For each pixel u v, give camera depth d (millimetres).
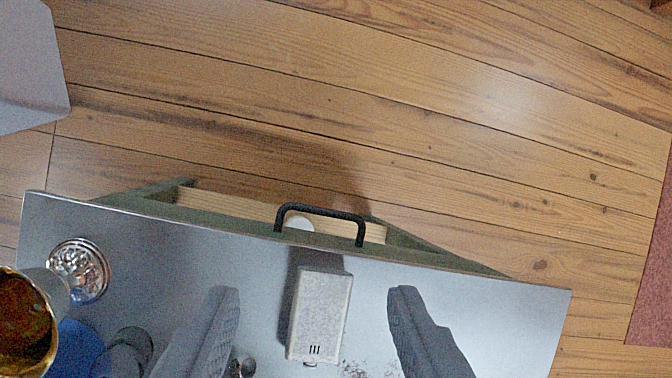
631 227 1384
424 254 517
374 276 398
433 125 1214
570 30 1273
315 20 1129
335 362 377
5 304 265
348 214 461
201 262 369
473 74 1223
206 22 1079
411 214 1225
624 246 1386
